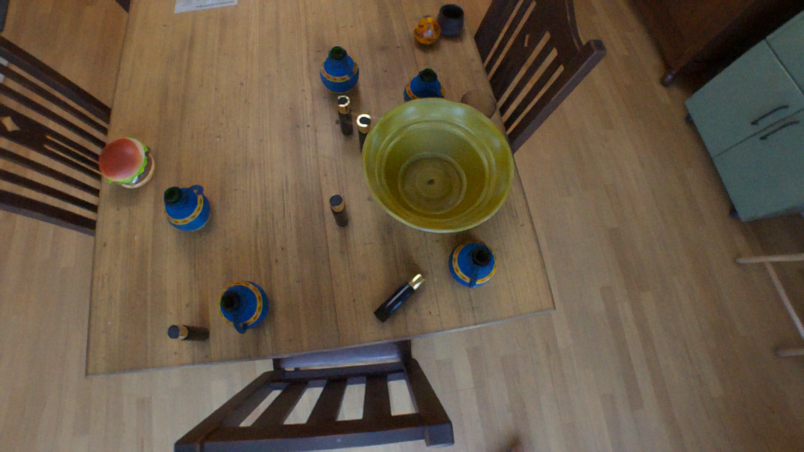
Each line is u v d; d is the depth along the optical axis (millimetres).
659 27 1953
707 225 1733
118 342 767
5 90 769
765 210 1523
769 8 1553
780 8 1566
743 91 1542
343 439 532
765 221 1752
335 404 707
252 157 927
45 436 1332
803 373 1508
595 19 2174
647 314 1577
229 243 853
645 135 1895
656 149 1869
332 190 904
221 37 1059
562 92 766
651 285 1622
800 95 1350
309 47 1050
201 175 907
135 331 777
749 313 1589
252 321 717
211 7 1101
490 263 722
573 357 1510
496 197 797
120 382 1409
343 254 855
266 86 1000
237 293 686
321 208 889
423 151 928
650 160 1844
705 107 1738
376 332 801
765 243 1711
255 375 1450
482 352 1511
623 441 1398
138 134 942
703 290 1620
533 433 1406
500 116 992
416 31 1021
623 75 2028
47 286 1525
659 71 2057
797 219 1762
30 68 830
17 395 1377
